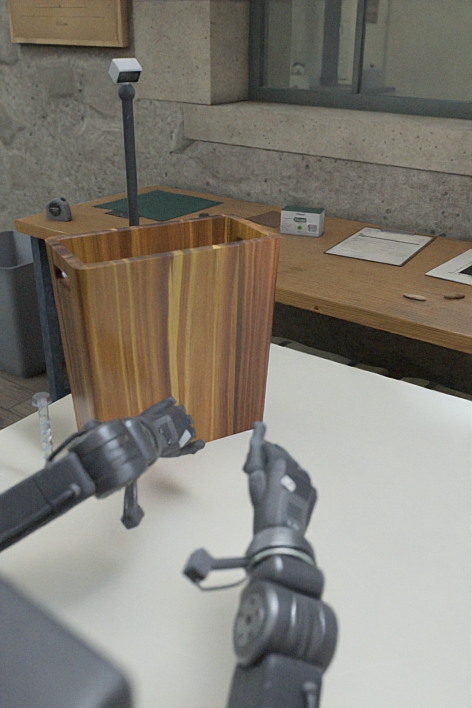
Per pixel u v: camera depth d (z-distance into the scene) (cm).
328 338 251.6
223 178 254.8
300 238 207.2
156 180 274.7
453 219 209.1
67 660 26.5
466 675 72.6
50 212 222.4
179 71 249.6
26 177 321.8
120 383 99.2
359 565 87.1
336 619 57.7
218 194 258.7
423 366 232.4
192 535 91.9
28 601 29.2
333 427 116.1
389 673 72.8
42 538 91.2
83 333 94.1
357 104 237.7
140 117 268.3
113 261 91.8
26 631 27.7
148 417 86.6
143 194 255.8
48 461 76.3
